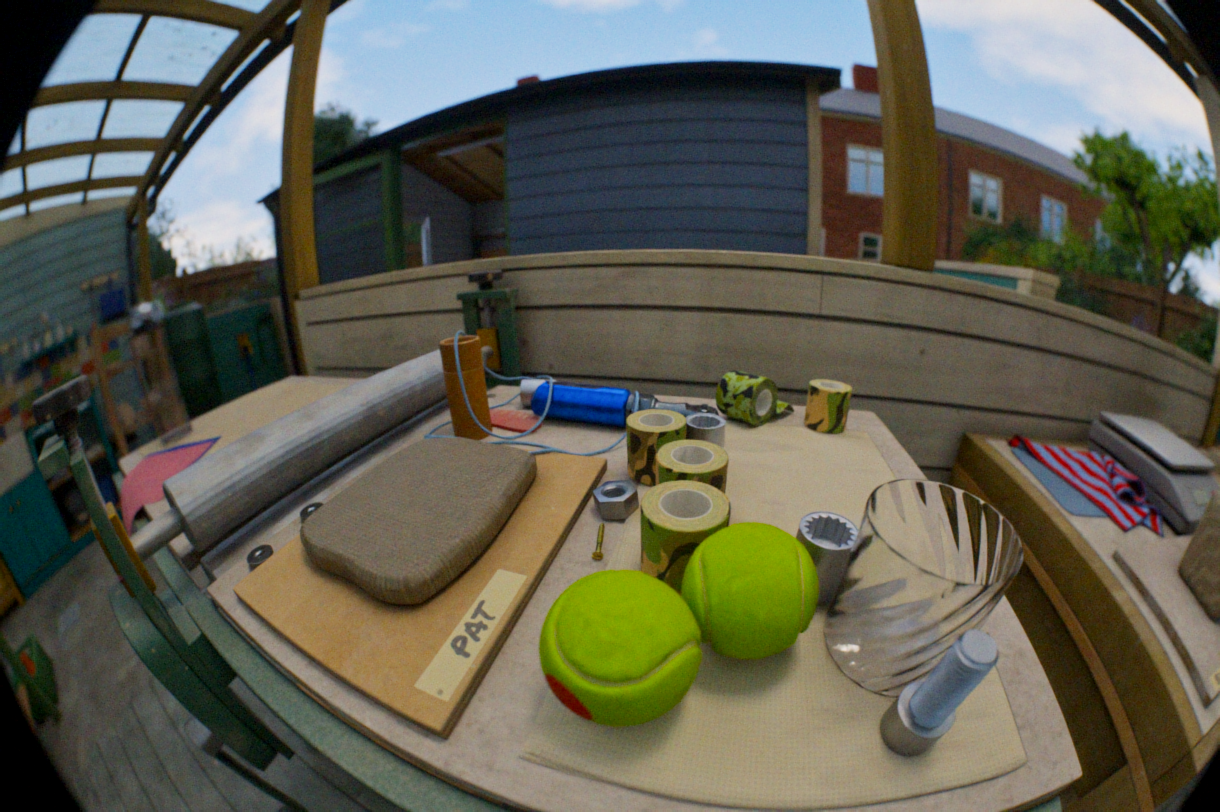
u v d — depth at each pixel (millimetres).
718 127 1630
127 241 1111
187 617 155
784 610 142
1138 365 357
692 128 1660
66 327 709
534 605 211
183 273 2771
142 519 234
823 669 159
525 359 682
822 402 406
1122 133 1980
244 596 165
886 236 503
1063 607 238
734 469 352
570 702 120
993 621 159
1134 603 143
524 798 108
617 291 599
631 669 116
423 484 270
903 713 110
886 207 490
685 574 177
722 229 1832
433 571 193
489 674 165
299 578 192
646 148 1752
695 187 1781
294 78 538
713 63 1362
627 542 261
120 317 1240
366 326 745
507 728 138
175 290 2741
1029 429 493
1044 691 102
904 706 113
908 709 111
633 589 138
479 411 410
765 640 143
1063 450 404
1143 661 94
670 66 1413
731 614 146
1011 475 394
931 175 411
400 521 226
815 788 103
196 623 156
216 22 348
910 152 407
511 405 520
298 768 517
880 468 341
